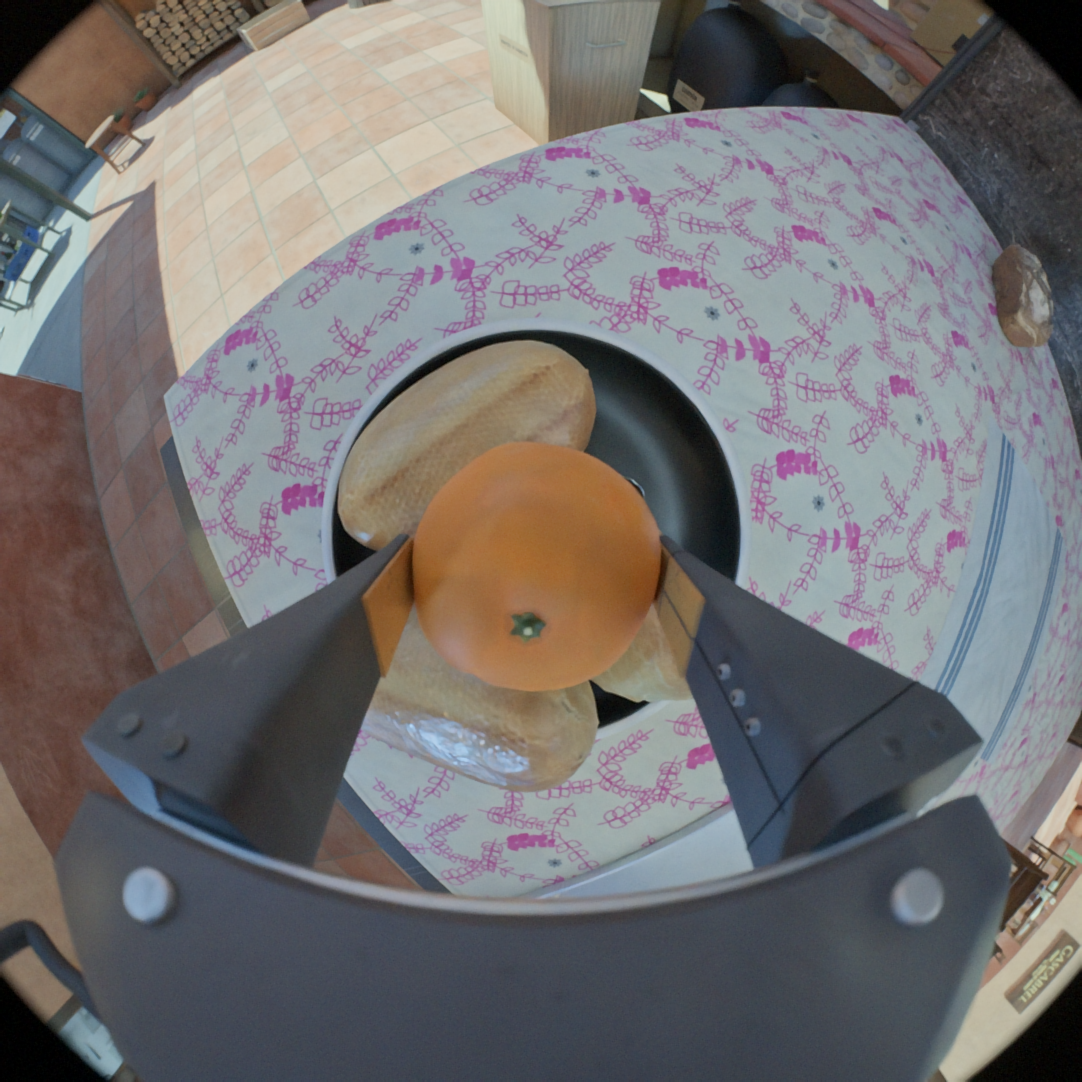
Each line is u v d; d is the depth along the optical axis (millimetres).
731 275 290
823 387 294
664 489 290
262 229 1131
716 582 87
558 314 295
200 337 1155
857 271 286
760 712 55
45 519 847
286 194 1123
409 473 190
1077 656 299
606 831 313
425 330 296
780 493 298
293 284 295
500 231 292
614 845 314
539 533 88
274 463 302
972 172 219
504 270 293
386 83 1085
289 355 298
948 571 298
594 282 293
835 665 55
